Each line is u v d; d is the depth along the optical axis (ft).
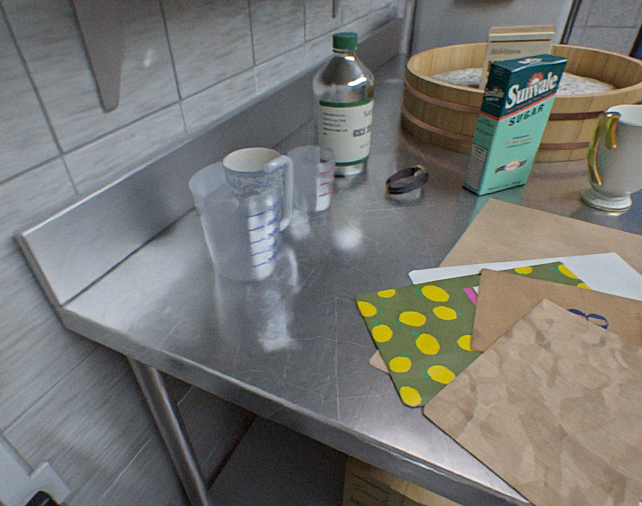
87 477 2.052
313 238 1.834
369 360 1.291
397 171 2.302
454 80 2.894
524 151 1.962
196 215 2.041
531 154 1.998
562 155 2.271
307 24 2.786
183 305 1.537
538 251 1.673
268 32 2.413
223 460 3.460
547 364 1.227
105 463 2.144
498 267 1.598
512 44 2.448
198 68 1.983
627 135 1.673
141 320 1.486
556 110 2.126
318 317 1.453
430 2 3.302
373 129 2.811
